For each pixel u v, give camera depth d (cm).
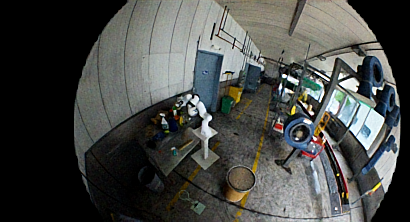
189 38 130.6
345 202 109.3
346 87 364.2
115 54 30.1
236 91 446.6
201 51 180.3
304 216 116.6
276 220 117.6
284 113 304.1
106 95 40.5
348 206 92.2
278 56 661.5
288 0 60.8
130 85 74.4
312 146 154.0
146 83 100.5
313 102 948.1
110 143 56.6
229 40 256.9
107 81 35.7
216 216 116.3
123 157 81.5
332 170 232.7
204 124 159.1
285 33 217.7
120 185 65.1
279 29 205.2
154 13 39.5
